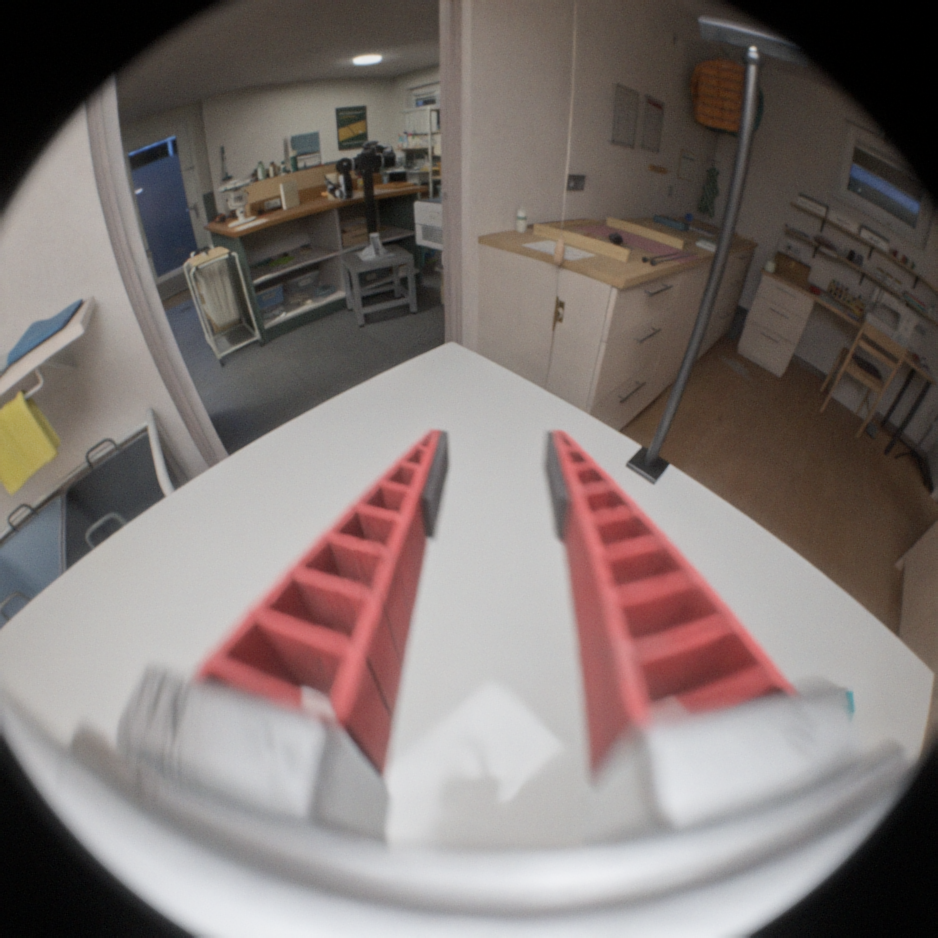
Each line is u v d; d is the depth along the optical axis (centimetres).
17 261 34.0
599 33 88.7
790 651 39.4
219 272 203.8
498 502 58.3
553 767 33.6
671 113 150.4
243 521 55.0
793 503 157.7
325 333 264.0
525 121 106.1
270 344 257.5
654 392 187.4
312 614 6.1
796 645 39.8
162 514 55.1
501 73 86.2
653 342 148.1
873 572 125.2
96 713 30.4
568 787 31.9
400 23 169.4
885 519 146.8
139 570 47.3
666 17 92.6
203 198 336.3
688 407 207.4
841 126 113.3
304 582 5.6
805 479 169.1
